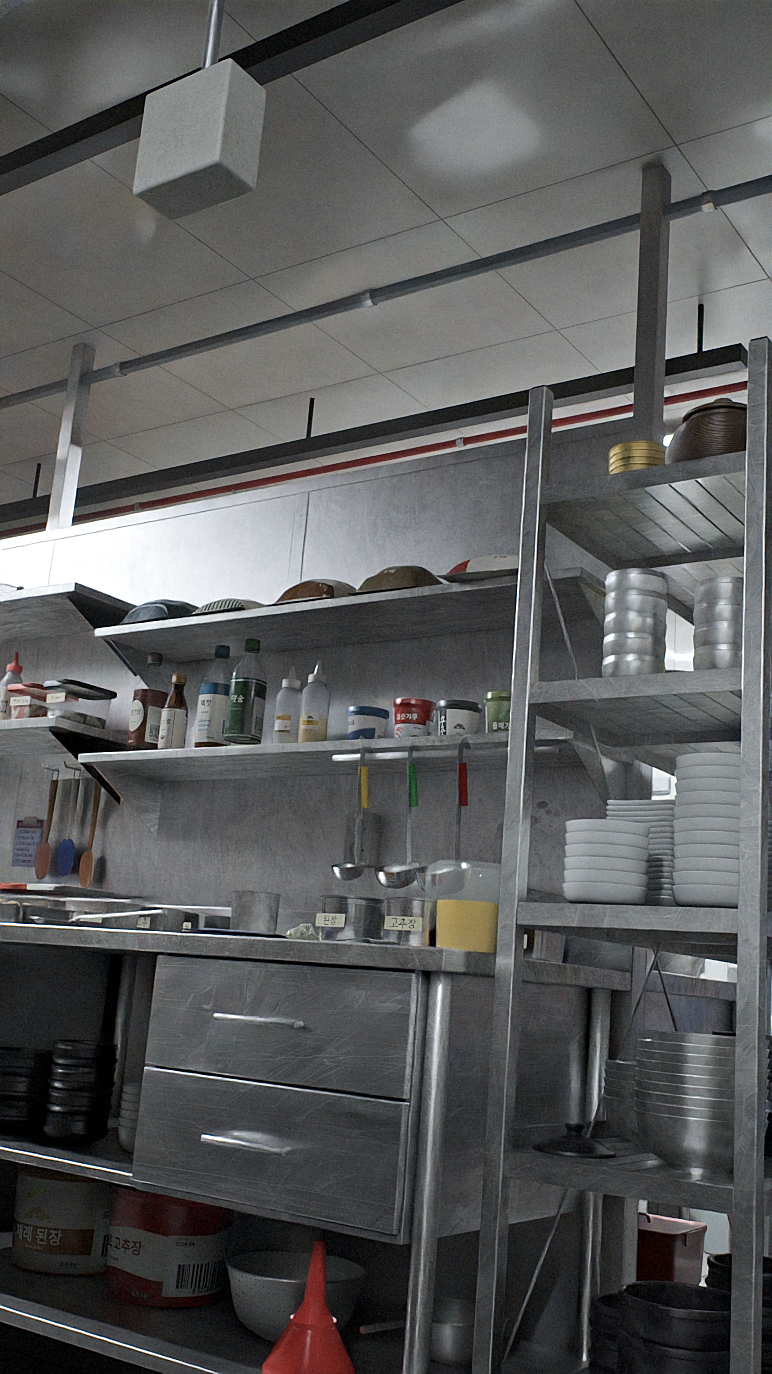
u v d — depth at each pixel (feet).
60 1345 9.083
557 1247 8.049
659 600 7.001
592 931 7.559
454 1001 6.840
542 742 7.984
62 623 11.620
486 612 8.947
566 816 8.698
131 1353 7.116
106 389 13.935
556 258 10.814
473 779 9.175
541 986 7.620
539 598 7.088
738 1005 5.910
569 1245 8.009
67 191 10.427
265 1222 9.300
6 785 12.006
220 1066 7.110
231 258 11.206
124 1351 7.146
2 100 9.387
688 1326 5.884
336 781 9.856
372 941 7.028
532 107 9.014
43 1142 8.416
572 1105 7.837
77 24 8.569
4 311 12.436
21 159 9.067
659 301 9.268
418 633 9.604
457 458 9.905
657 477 6.790
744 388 12.488
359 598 8.985
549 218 10.271
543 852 8.732
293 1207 6.637
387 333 12.270
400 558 10.005
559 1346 7.899
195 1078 7.189
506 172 9.744
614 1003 8.206
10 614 11.458
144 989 10.466
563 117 9.090
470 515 9.724
